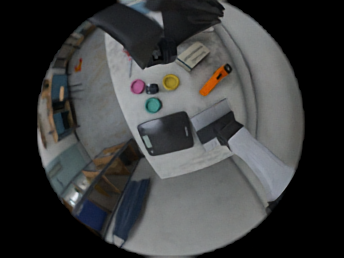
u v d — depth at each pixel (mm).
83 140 1526
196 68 279
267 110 177
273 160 52
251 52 122
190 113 334
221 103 298
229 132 195
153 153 375
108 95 1171
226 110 305
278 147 119
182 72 287
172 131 340
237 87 286
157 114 340
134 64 277
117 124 1323
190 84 301
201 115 317
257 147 100
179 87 306
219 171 612
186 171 429
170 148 363
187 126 332
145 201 538
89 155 1684
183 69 283
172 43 64
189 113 334
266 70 104
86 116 1301
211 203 360
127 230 170
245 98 292
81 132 1449
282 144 95
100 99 1190
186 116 320
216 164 709
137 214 360
